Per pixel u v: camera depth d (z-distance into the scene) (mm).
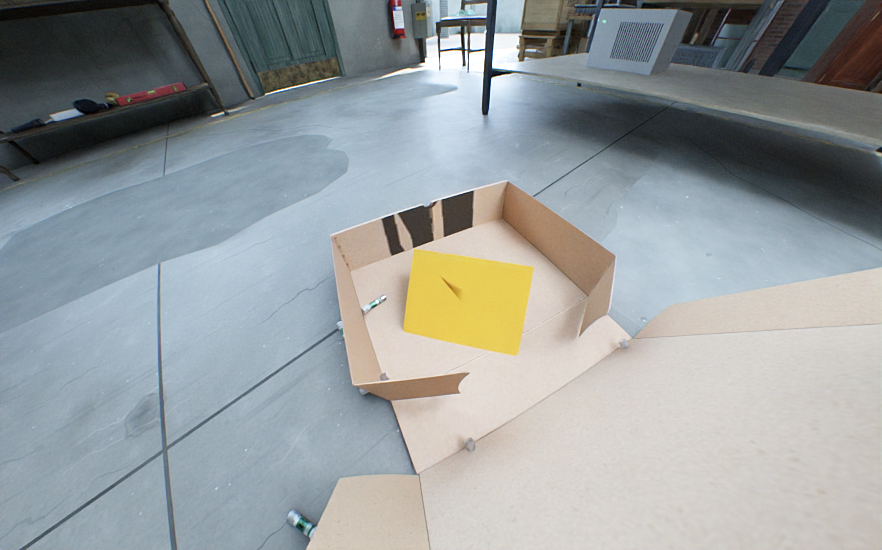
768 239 586
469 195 578
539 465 224
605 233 622
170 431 348
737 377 200
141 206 865
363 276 553
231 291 543
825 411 133
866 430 112
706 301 351
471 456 294
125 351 445
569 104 1473
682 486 139
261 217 744
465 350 423
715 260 543
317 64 2425
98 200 940
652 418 209
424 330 444
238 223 730
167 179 1024
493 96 1631
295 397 384
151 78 1702
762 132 1157
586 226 643
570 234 480
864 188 758
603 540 132
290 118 1547
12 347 456
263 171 983
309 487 304
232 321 487
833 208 675
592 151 971
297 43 2222
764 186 772
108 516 276
